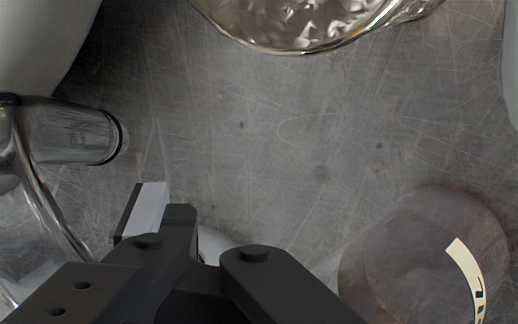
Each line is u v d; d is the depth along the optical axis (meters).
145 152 0.514
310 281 0.145
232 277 0.148
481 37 0.417
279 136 0.475
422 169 0.444
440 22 0.424
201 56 0.484
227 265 0.152
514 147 0.422
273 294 0.140
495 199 0.431
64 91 0.530
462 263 0.371
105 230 0.539
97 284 0.132
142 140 0.513
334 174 0.466
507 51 0.394
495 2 0.411
